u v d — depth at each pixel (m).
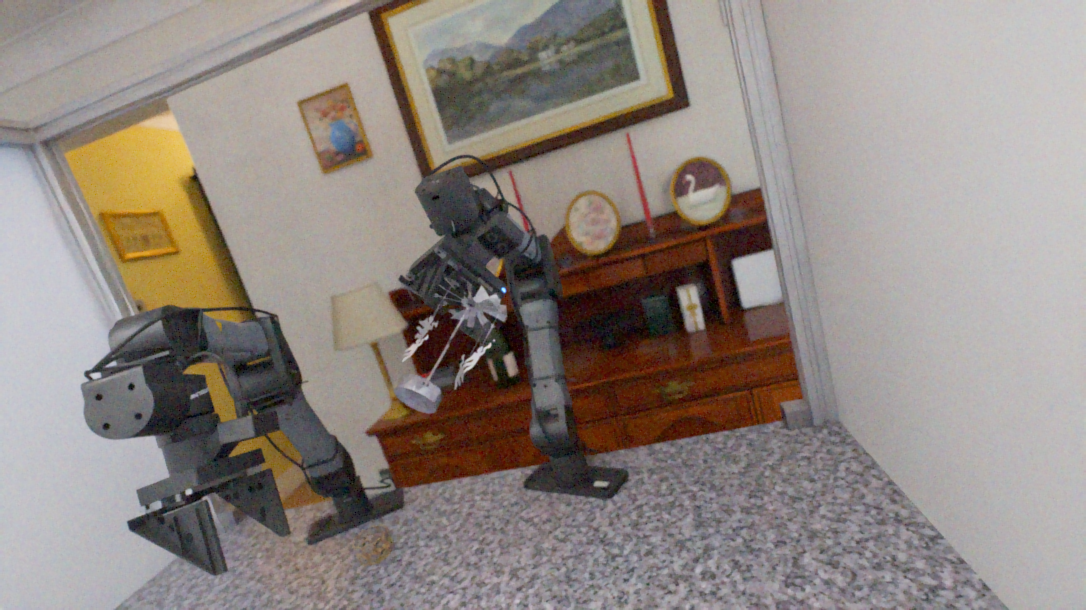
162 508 0.517
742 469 0.803
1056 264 0.320
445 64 1.851
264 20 0.849
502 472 1.026
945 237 0.427
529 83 1.822
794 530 0.647
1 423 0.861
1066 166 0.296
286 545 0.993
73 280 1.020
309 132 1.989
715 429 1.544
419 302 2.027
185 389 0.530
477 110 1.873
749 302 1.770
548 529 0.800
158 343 0.546
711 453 0.872
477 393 1.757
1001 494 0.442
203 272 3.117
